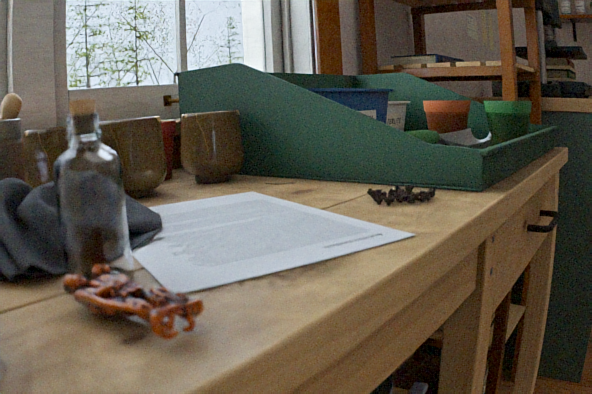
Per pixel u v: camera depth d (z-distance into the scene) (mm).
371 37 1182
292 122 591
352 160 547
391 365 326
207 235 351
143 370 165
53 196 309
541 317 877
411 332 347
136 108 823
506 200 445
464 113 836
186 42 903
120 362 171
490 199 425
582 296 1284
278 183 563
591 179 1226
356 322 231
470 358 482
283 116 598
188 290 243
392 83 1032
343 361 273
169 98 876
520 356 915
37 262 259
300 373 199
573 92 1251
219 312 218
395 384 1489
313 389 252
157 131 516
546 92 1265
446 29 1711
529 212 626
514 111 767
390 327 317
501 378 1434
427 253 293
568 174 1270
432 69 1123
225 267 278
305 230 352
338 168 560
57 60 692
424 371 1550
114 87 784
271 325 203
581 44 2292
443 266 318
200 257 299
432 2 1312
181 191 555
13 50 591
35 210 282
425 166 492
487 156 464
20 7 588
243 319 210
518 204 492
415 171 500
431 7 1369
